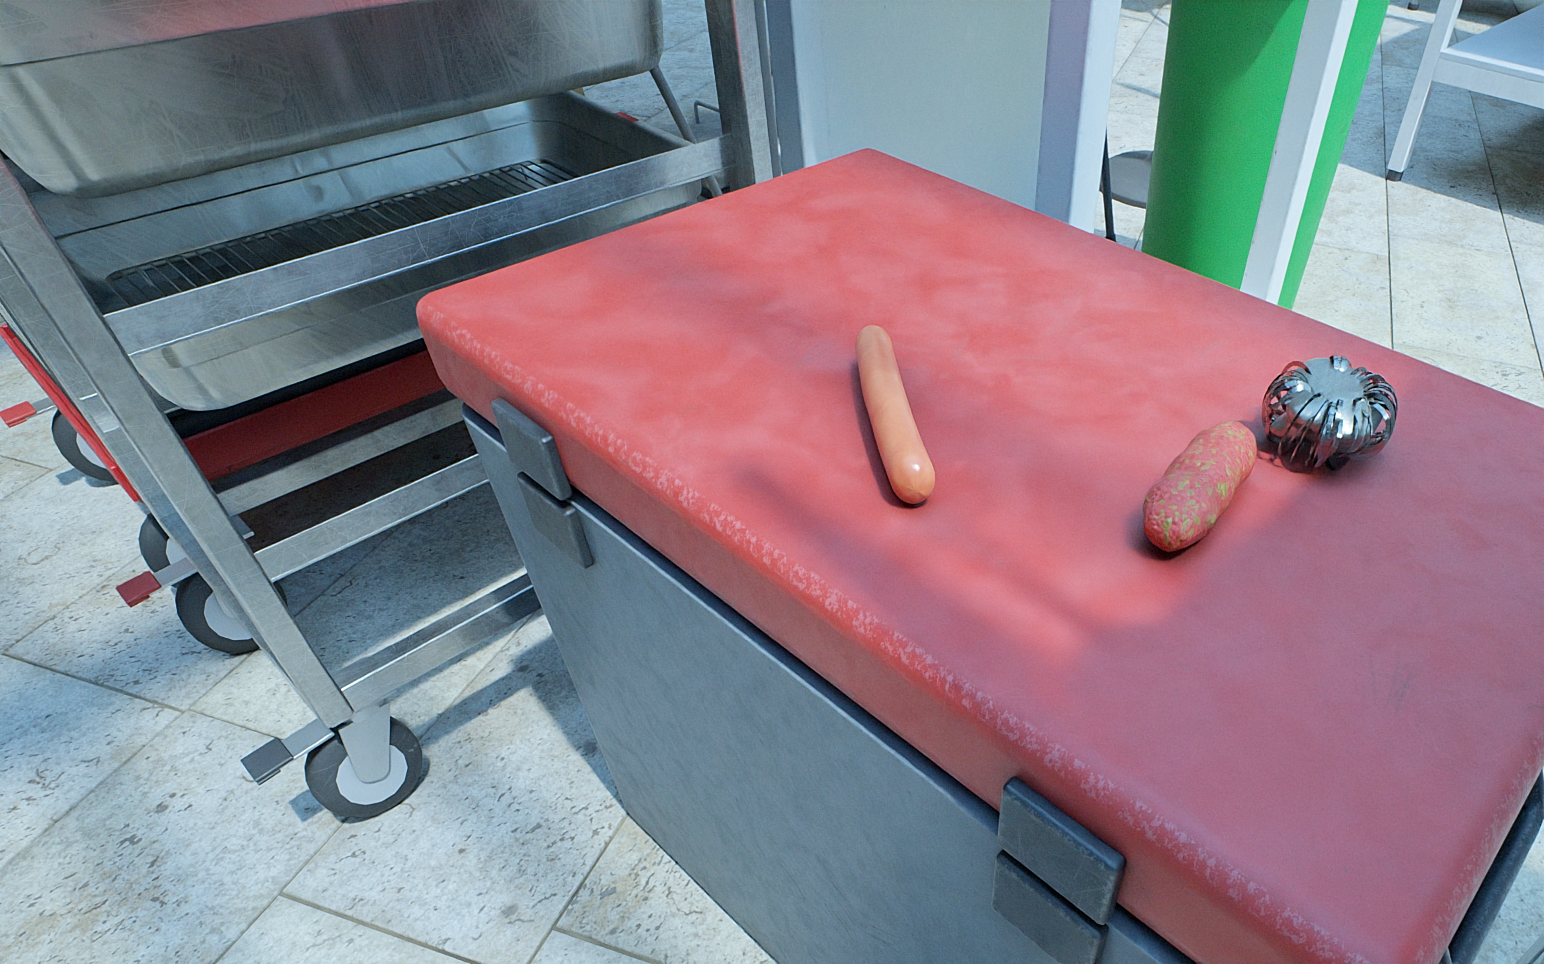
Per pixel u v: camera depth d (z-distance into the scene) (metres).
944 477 0.445
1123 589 0.396
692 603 0.485
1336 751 0.340
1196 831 0.316
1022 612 0.383
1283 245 1.183
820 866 0.569
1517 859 0.482
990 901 0.429
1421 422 0.497
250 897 0.804
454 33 0.641
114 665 0.976
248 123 0.583
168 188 0.766
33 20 0.491
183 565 0.915
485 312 0.535
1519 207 2.037
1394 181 2.111
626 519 0.487
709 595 0.482
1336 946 0.291
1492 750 0.344
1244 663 0.369
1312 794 0.326
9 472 1.186
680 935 0.798
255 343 0.633
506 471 0.580
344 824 0.858
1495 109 2.522
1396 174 2.100
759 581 0.419
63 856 0.823
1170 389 0.509
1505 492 0.457
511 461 0.541
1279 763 0.335
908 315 0.555
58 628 1.008
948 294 0.575
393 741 0.831
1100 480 0.449
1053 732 0.343
